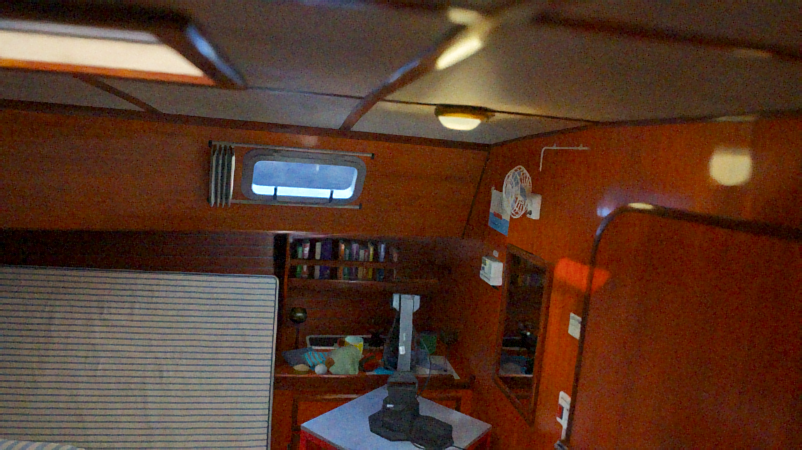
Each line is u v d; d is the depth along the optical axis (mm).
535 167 1772
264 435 1891
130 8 482
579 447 1208
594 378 1171
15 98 1534
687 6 349
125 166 1824
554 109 1161
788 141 840
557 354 1552
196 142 1863
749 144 917
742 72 577
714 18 374
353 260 2589
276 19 506
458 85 890
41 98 1518
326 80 954
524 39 514
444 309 2731
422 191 2269
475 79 806
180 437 1823
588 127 1445
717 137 992
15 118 1592
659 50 510
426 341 2507
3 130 1601
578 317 1449
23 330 1792
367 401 1935
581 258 1454
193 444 1827
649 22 409
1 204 1745
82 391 1789
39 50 937
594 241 1190
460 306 2476
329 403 2115
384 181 2186
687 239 942
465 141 2151
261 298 1989
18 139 1634
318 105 1404
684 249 947
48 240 2345
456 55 597
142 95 1390
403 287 2616
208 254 2593
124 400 1812
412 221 2367
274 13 483
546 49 551
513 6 378
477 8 409
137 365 1844
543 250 1681
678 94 784
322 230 2274
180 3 466
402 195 2257
